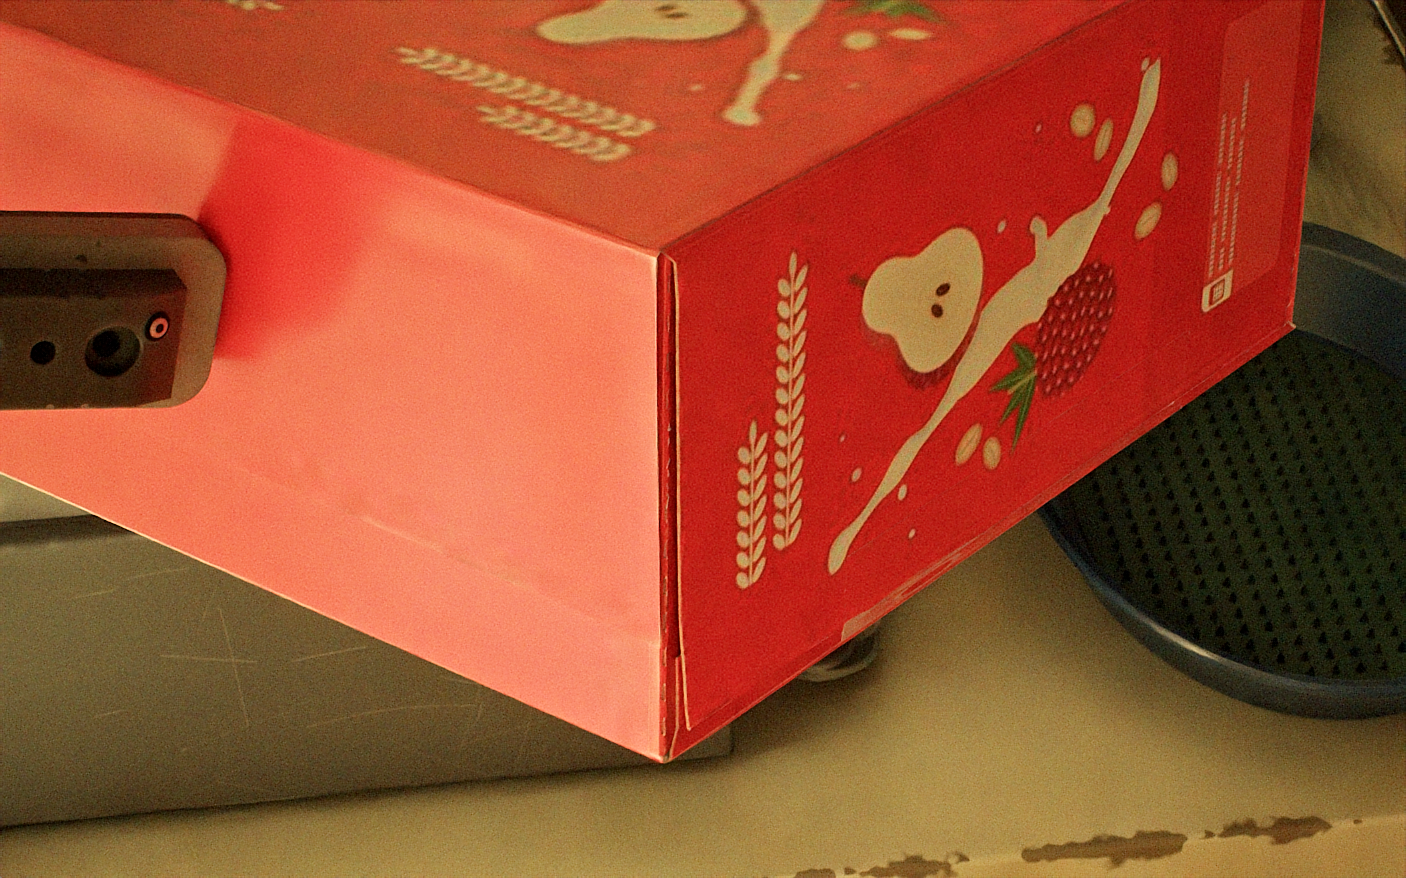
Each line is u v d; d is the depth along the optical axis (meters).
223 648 0.788
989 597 0.891
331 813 0.826
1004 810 0.832
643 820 0.826
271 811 0.826
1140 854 0.827
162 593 0.776
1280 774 0.844
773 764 0.842
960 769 0.842
